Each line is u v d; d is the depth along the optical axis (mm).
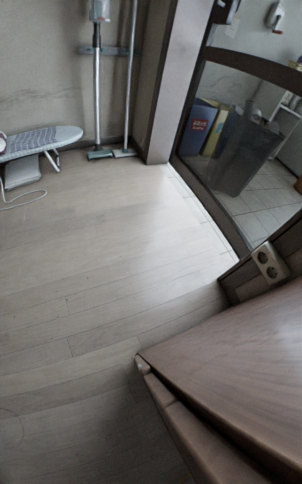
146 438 397
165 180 1012
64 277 623
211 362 147
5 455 267
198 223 879
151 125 835
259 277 526
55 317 545
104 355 518
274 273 441
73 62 570
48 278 607
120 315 596
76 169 941
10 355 441
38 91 624
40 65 513
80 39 479
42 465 284
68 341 516
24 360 447
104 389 462
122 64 671
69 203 801
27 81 550
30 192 794
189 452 55
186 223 863
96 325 563
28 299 551
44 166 920
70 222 748
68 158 990
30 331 500
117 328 572
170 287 683
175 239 802
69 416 393
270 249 428
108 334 556
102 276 655
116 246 730
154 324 602
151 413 445
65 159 981
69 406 410
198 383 112
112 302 614
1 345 448
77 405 417
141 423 423
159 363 240
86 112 864
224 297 701
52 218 741
